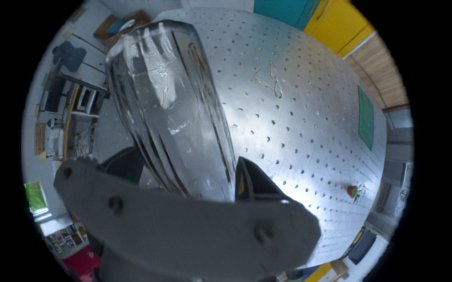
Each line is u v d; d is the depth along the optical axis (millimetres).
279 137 338
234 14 336
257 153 346
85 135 596
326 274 482
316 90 317
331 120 313
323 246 316
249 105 345
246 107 346
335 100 307
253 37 334
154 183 381
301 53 315
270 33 325
